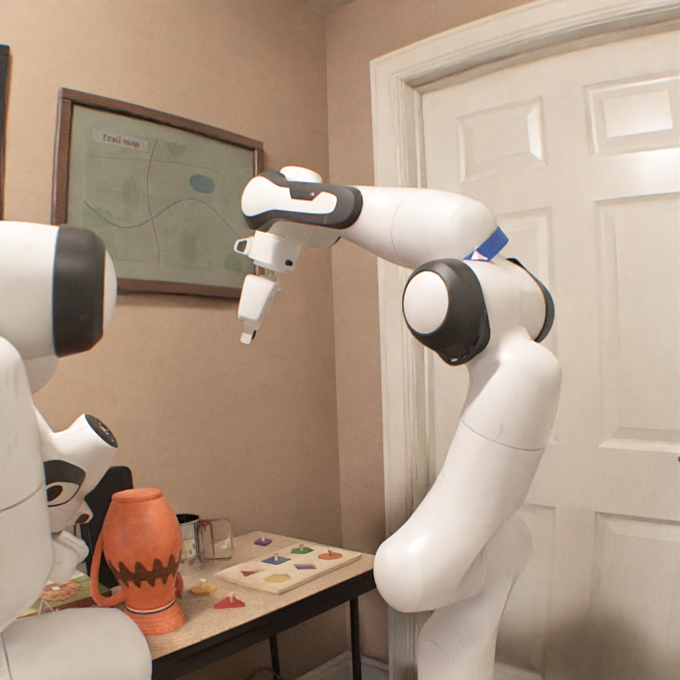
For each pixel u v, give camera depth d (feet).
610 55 3.732
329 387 5.915
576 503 4.816
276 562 4.120
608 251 4.227
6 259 1.067
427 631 2.555
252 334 3.233
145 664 1.538
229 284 4.722
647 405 4.271
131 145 3.761
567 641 5.076
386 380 5.490
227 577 3.838
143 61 3.696
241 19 4.322
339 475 6.181
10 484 1.064
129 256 3.938
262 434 5.271
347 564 4.146
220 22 4.157
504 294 1.960
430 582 2.191
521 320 2.052
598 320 4.390
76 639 1.411
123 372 4.092
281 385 5.389
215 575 3.984
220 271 4.629
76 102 3.313
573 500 4.830
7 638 1.334
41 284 1.119
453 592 2.272
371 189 2.259
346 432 6.016
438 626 2.534
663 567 4.396
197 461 4.733
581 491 4.768
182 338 4.469
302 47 4.963
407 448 5.494
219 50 4.222
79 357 3.792
